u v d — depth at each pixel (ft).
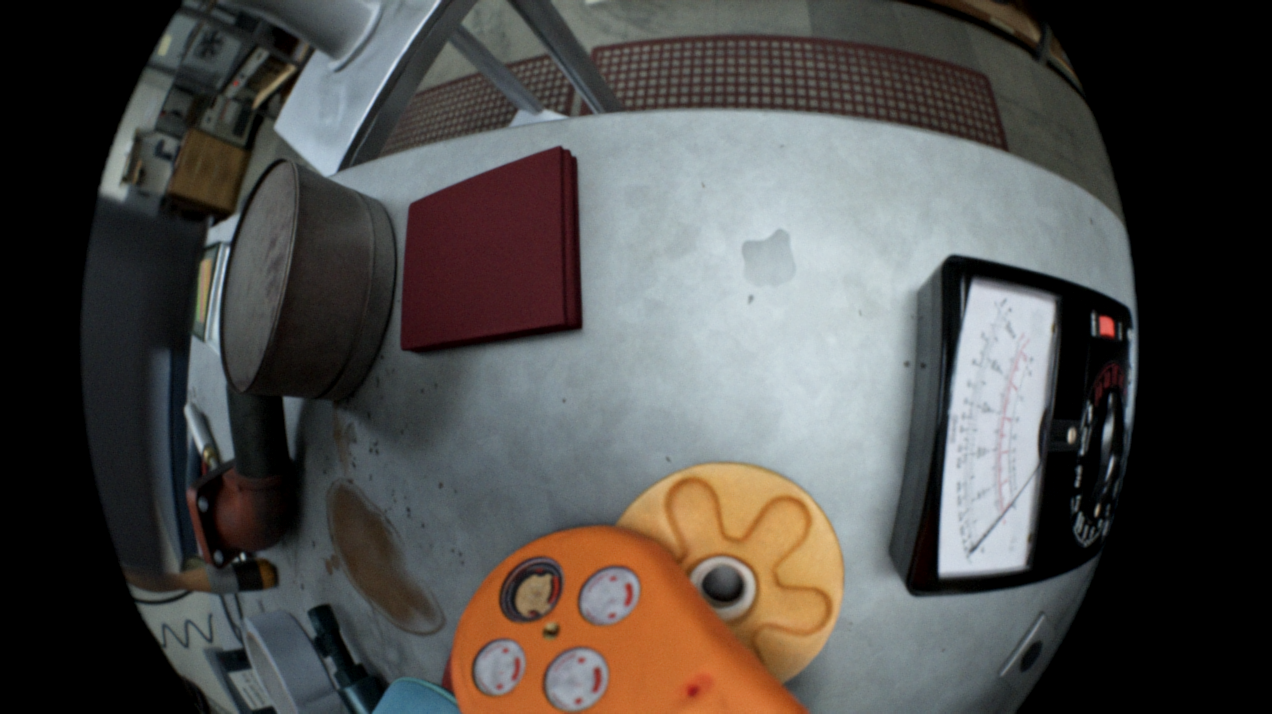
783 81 3.363
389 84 1.426
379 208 0.712
